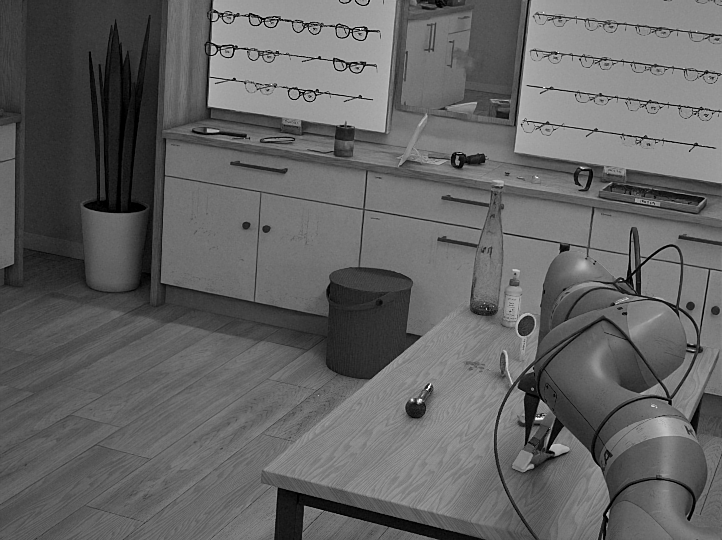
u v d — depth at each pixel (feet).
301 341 17.346
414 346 9.990
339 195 16.884
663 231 15.441
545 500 7.587
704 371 9.958
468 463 8.003
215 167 17.459
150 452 13.655
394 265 16.821
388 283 16.267
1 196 17.938
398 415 8.650
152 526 12.109
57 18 19.362
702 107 16.007
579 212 15.766
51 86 19.668
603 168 16.814
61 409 14.541
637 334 6.130
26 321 17.234
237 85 18.283
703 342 15.563
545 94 16.705
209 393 15.350
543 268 16.093
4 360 15.827
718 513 13.306
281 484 7.667
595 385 6.017
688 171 16.257
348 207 16.880
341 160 16.655
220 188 17.503
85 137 19.649
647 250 15.563
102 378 15.526
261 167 17.044
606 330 6.165
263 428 14.498
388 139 17.815
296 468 7.741
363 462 7.897
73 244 20.122
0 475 12.854
